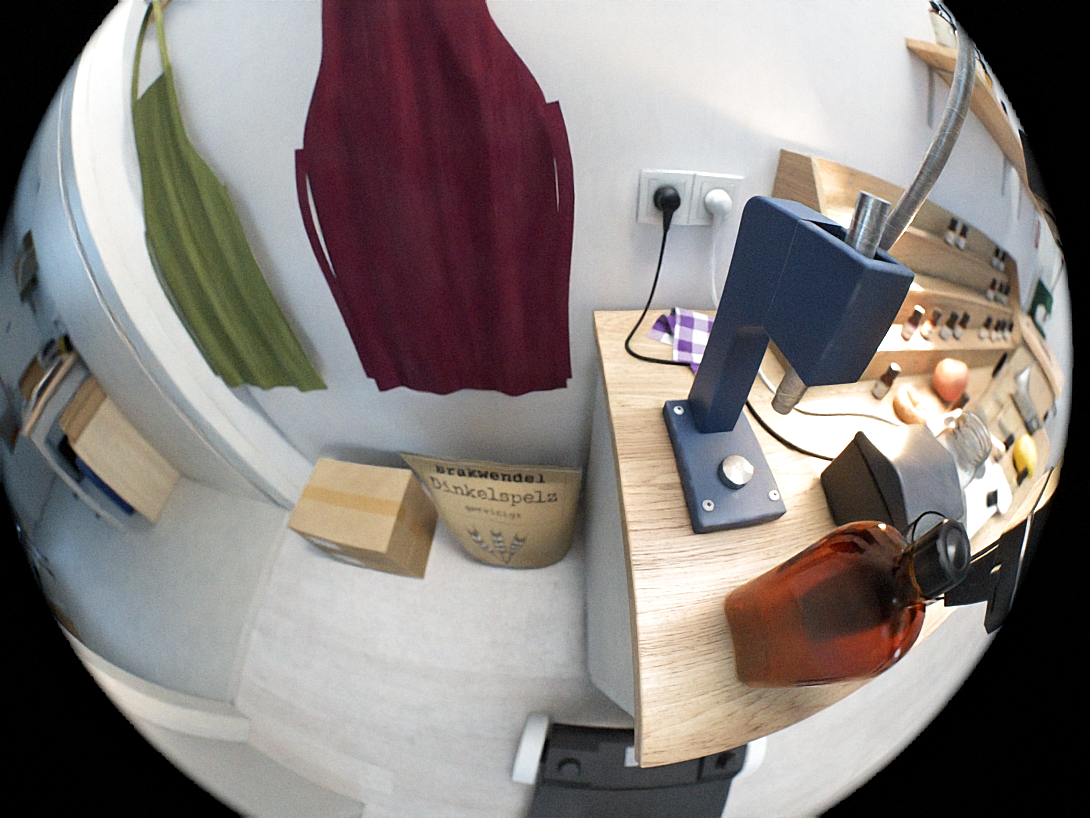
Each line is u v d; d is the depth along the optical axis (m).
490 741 0.493
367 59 0.288
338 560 0.906
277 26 0.252
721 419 0.311
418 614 0.785
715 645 0.181
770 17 0.231
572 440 0.853
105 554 0.599
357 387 0.764
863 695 0.300
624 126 0.380
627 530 0.276
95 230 0.270
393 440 0.912
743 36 0.264
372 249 0.472
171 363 0.535
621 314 0.551
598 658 0.492
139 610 0.494
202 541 0.870
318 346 0.679
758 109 0.330
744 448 0.302
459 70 0.305
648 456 0.335
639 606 0.219
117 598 0.459
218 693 0.405
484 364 0.619
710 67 0.306
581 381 0.705
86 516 0.698
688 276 0.525
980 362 0.312
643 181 0.420
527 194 0.411
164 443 0.865
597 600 0.580
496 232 0.438
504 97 0.329
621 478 0.319
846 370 0.146
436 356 0.597
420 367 0.623
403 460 0.987
